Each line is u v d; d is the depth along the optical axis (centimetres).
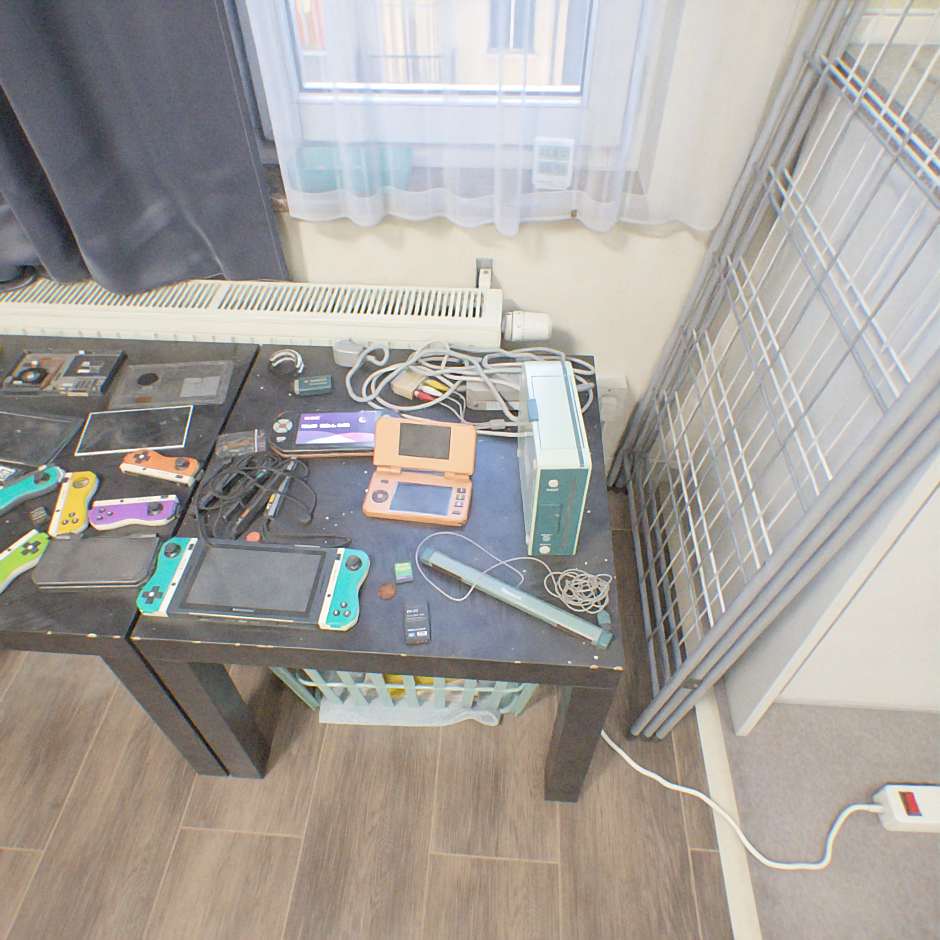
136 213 107.6
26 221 104.6
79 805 106.1
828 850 100.0
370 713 113.8
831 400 84.7
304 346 112.3
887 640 87.6
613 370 131.1
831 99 88.5
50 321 113.6
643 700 116.7
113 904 96.9
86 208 101.7
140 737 113.3
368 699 115.7
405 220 111.7
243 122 96.7
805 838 101.8
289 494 90.0
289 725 114.4
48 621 77.3
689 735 112.5
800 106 90.0
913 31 85.8
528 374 81.1
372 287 115.5
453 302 112.5
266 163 116.1
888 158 74.4
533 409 76.4
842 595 81.1
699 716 114.5
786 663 94.1
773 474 101.6
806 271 93.6
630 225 109.5
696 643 123.7
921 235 67.8
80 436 98.1
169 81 92.0
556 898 96.8
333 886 98.1
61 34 89.9
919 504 68.6
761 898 96.5
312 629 76.0
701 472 138.0
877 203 76.2
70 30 90.6
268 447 96.2
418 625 75.7
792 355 96.9
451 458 89.1
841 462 81.5
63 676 120.9
